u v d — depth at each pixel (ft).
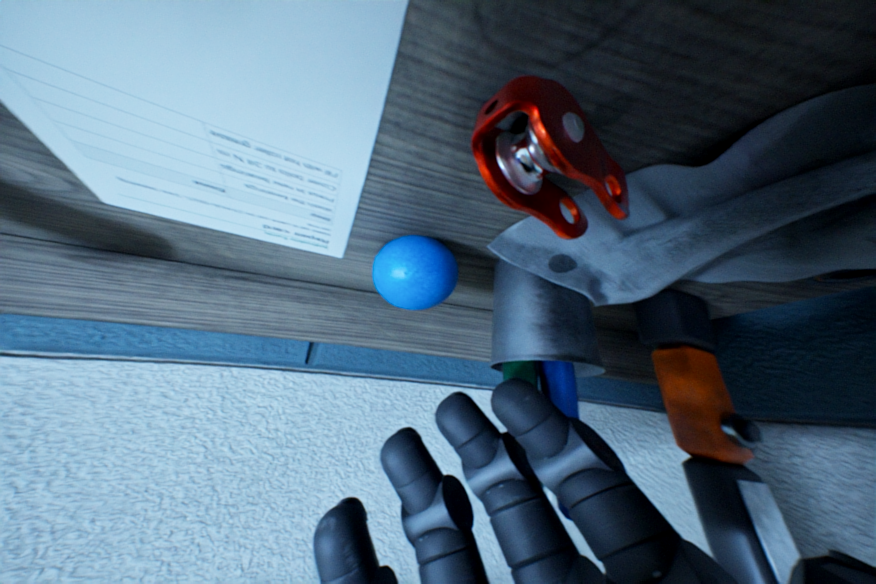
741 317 1.295
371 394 1.095
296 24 0.414
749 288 0.963
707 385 0.876
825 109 0.480
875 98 0.469
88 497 0.870
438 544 0.465
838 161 0.501
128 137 0.605
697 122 0.496
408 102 0.482
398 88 0.465
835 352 1.085
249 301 1.055
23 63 0.514
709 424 0.843
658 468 1.252
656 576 0.344
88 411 0.926
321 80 0.466
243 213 0.775
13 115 0.602
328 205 0.713
